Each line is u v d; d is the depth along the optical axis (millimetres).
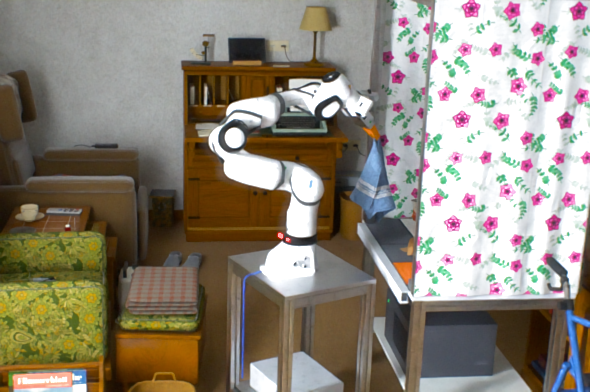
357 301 4903
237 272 3464
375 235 3782
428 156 3009
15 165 4767
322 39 5960
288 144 5622
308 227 3330
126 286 4507
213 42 5881
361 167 6243
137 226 4906
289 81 5511
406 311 3640
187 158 5572
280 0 5856
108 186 4679
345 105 3356
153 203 5970
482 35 2916
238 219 5722
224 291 4982
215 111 5786
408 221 3981
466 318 3592
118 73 5865
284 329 3183
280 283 3265
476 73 2950
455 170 3036
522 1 2901
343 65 6026
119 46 5817
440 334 3529
